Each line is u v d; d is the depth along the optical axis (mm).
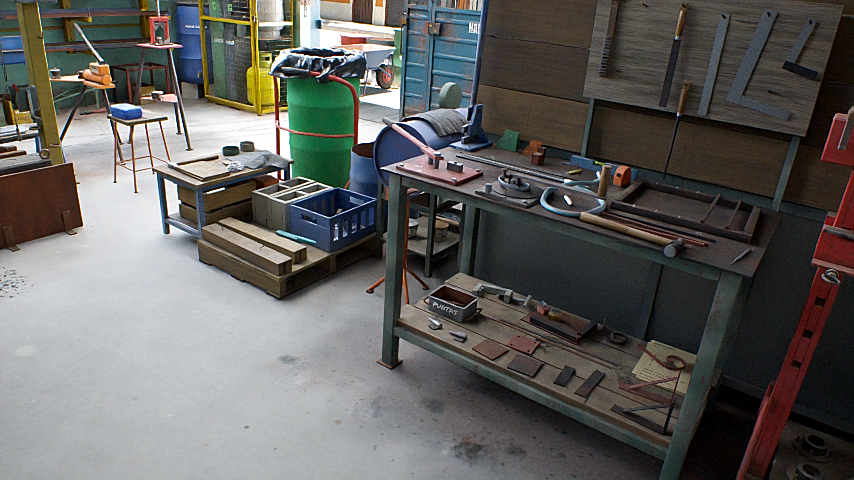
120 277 3036
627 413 1957
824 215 1963
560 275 2655
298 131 4022
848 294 1995
